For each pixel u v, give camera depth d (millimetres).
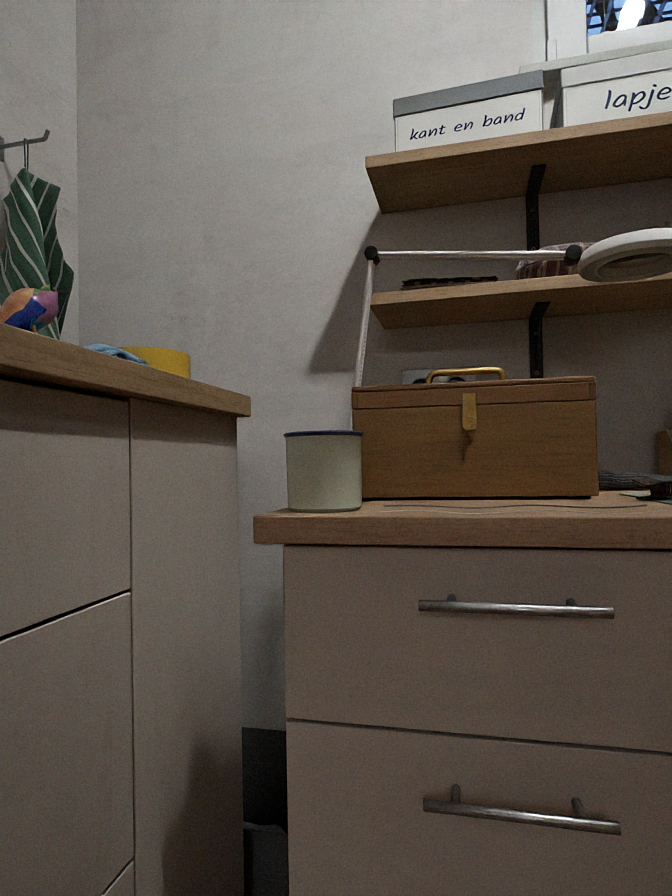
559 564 505
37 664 432
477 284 948
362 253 1192
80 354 459
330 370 1204
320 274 1212
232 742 774
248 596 1238
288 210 1232
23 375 422
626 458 1065
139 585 567
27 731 421
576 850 498
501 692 515
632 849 487
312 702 556
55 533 454
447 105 977
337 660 551
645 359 1060
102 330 1336
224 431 773
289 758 561
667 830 481
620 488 868
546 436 687
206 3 1287
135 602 560
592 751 496
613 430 1071
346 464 571
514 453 694
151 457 594
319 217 1215
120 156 1333
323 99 1218
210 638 717
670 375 1050
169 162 1302
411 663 534
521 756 510
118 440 539
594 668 497
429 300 968
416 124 993
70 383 465
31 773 424
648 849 484
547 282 922
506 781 512
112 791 517
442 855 525
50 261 1141
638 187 1068
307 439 567
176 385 609
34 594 431
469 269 1139
